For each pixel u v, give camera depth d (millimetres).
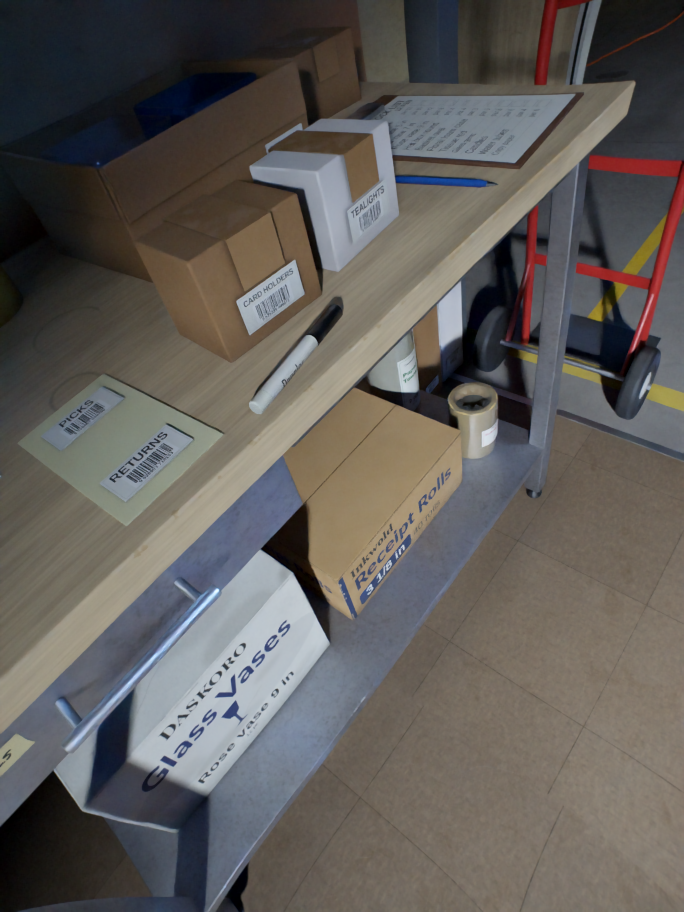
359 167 515
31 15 704
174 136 560
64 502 417
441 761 1046
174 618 489
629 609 1161
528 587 1239
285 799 877
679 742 988
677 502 1299
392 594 1075
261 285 468
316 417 469
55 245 713
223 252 432
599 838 924
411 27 1162
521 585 1245
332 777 1065
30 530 404
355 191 523
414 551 1127
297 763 910
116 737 714
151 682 756
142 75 807
